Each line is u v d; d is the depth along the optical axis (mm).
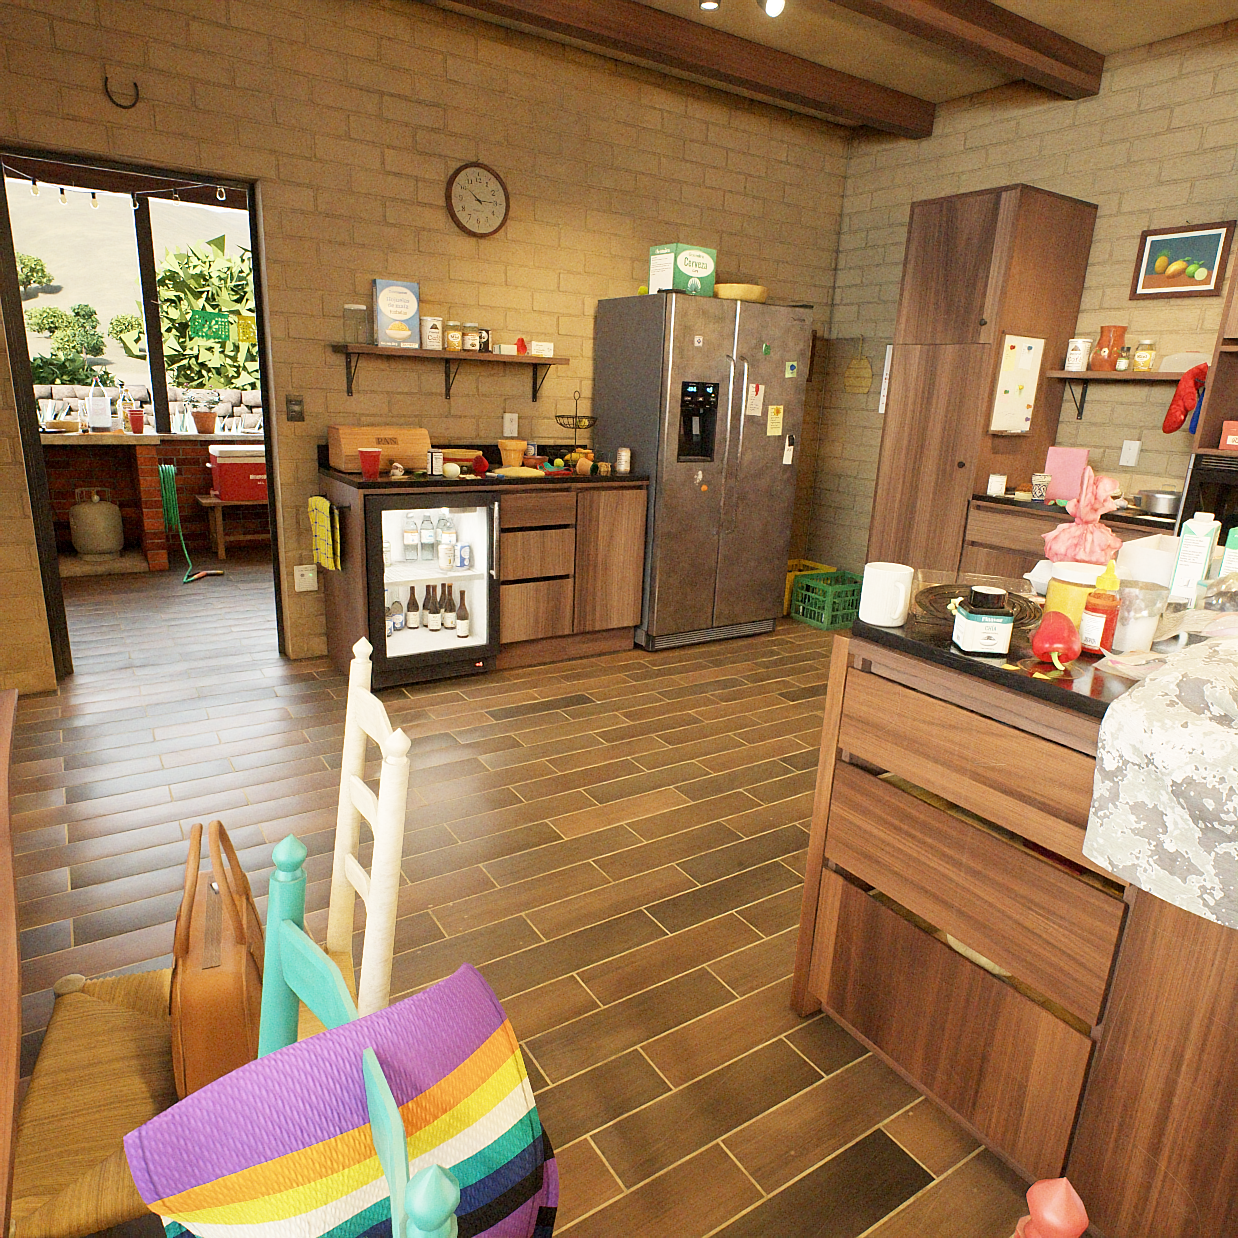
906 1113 1652
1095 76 3884
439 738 3265
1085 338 4109
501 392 4312
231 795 2758
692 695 3843
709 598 4492
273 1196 545
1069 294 4038
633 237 4501
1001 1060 1465
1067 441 4238
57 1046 1148
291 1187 547
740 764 3158
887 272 5012
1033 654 1491
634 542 4242
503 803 2787
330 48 3516
